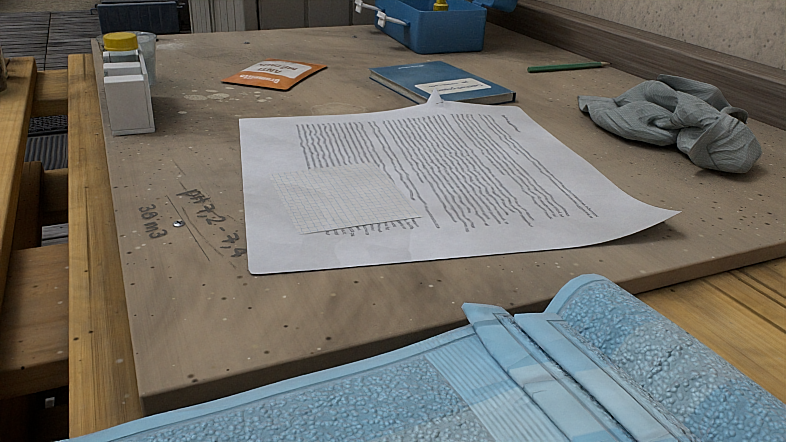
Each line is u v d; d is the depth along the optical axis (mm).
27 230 757
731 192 529
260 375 325
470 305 327
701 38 815
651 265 422
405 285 392
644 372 296
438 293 385
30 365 374
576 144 616
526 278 403
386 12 1007
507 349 306
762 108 695
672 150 610
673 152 606
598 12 973
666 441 254
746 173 566
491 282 398
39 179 883
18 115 679
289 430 265
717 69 738
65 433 516
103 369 339
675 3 843
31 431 501
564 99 745
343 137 608
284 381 290
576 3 1014
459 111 671
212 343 337
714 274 445
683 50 787
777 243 456
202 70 802
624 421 262
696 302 413
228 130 618
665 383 287
